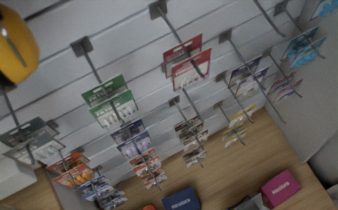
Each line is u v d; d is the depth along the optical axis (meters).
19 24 0.393
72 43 0.622
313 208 1.397
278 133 1.488
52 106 0.760
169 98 1.004
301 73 1.102
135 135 0.840
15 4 0.502
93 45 0.656
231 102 1.279
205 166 1.469
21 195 0.973
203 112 1.229
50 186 0.976
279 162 1.455
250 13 0.825
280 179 1.352
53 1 0.529
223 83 1.097
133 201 1.447
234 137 1.203
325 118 1.101
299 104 1.214
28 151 0.582
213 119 1.343
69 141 0.935
